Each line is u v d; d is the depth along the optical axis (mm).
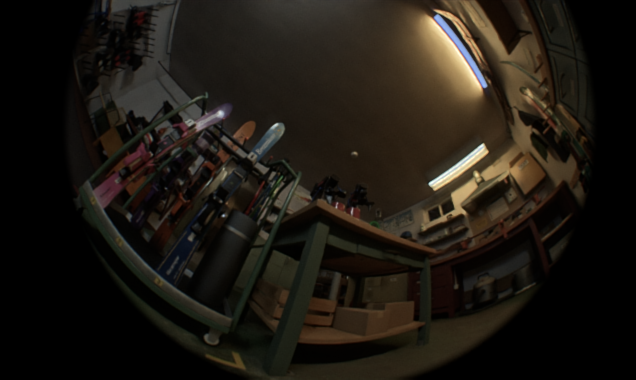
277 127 1153
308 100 2178
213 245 428
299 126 2432
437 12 1245
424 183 2528
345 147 2454
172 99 2331
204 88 2476
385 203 3009
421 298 495
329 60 1845
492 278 552
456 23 1109
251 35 1832
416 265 671
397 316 392
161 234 371
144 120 1364
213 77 2305
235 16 1706
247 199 4368
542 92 470
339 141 2419
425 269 664
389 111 2012
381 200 2975
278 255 1653
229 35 1870
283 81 2105
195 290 224
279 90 2188
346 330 304
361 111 2099
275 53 1918
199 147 799
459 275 1035
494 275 624
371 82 1876
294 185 757
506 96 1164
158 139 1551
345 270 889
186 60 2232
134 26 810
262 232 2089
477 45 1060
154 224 999
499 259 736
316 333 245
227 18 1731
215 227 7443
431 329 355
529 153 1079
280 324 216
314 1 1499
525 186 916
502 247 810
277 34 1780
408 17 1384
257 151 877
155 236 338
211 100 2583
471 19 871
